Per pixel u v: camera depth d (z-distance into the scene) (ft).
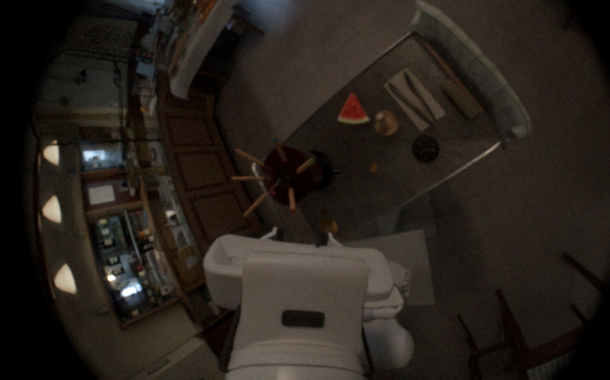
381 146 1.997
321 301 0.263
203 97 6.822
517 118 1.078
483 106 1.500
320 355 0.235
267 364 0.211
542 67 2.409
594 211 2.034
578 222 2.311
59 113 4.226
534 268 2.973
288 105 5.844
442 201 4.114
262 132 6.520
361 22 4.343
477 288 3.779
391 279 0.549
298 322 0.251
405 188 1.932
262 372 0.197
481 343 3.662
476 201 3.710
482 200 3.635
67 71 4.477
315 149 2.387
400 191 1.961
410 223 4.513
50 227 3.472
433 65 1.599
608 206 1.772
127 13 6.029
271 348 0.238
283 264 0.264
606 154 1.752
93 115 6.097
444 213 4.116
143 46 6.986
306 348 0.243
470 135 1.544
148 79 5.733
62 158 4.786
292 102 5.757
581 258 2.213
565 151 2.432
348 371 0.224
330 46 4.891
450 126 1.628
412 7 3.629
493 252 3.556
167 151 5.035
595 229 2.004
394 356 0.983
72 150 5.386
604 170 1.821
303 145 2.464
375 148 2.031
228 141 7.564
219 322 7.583
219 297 0.459
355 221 2.257
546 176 2.765
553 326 2.473
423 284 1.998
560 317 2.387
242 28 6.287
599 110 1.725
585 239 2.175
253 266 0.258
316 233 2.545
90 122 6.196
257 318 0.251
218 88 7.620
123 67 8.043
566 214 2.507
